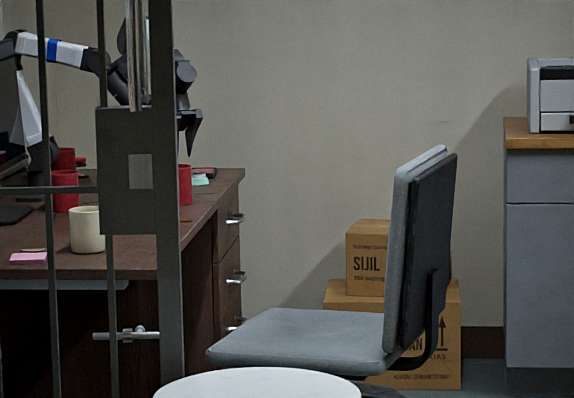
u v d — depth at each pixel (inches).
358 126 218.88
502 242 219.41
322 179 220.58
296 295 223.62
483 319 221.42
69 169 187.19
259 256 223.27
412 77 217.03
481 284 220.66
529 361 202.31
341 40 217.22
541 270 200.28
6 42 173.86
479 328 221.68
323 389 111.31
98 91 221.84
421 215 153.90
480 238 219.63
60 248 152.84
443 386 208.38
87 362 186.11
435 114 217.52
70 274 144.31
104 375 186.15
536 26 214.22
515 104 216.19
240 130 220.66
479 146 217.61
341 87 218.25
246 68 219.18
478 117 216.98
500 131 216.98
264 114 219.95
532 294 200.89
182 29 219.23
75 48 176.77
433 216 158.69
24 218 168.06
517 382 205.54
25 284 146.35
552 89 198.79
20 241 156.46
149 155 115.59
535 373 205.10
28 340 183.83
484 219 219.15
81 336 185.67
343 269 222.33
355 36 216.94
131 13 111.62
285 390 110.99
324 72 218.16
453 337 207.28
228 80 219.71
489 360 221.43
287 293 223.71
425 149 218.44
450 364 207.88
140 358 185.36
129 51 112.12
